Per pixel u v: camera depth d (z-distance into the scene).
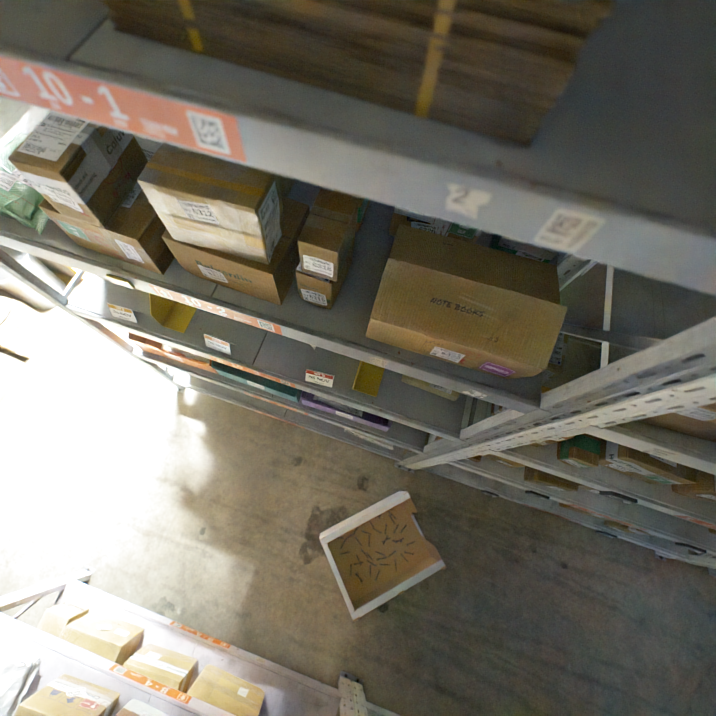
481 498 2.107
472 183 0.305
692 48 0.368
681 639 1.881
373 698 1.766
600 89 0.342
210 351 1.202
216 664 1.640
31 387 2.286
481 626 1.882
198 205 0.550
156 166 0.552
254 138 0.337
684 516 1.070
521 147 0.312
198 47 0.341
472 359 0.677
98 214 0.649
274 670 1.637
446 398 1.161
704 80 0.350
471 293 0.630
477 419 1.595
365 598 1.863
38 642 1.274
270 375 1.177
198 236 0.638
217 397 2.103
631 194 0.295
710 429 0.629
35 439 2.172
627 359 0.500
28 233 0.812
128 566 1.944
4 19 0.361
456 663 1.823
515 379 0.712
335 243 0.586
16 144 0.848
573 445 1.034
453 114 0.309
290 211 0.703
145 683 1.253
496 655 1.839
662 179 0.302
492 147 0.311
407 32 0.269
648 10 0.391
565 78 0.258
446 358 0.702
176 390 2.298
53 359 2.356
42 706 1.077
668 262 0.312
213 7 0.309
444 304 0.636
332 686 1.779
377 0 0.263
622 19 0.384
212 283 0.776
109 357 2.370
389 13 0.266
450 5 0.246
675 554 1.843
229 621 1.866
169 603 1.888
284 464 2.152
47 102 0.382
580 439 1.035
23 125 0.933
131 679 1.248
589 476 1.084
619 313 0.771
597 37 0.371
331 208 0.610
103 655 1.477
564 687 1.798
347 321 0.750
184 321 1.234
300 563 1.967
